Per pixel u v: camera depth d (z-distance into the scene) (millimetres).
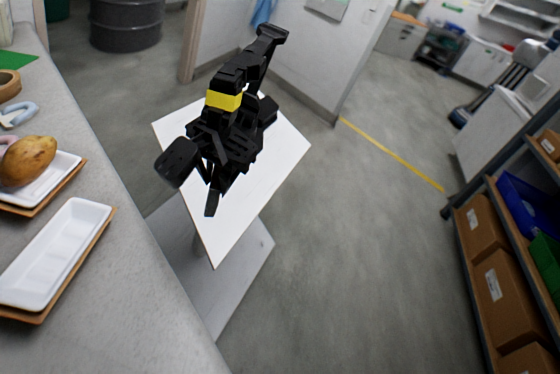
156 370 281
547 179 1145
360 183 1434
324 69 1788
